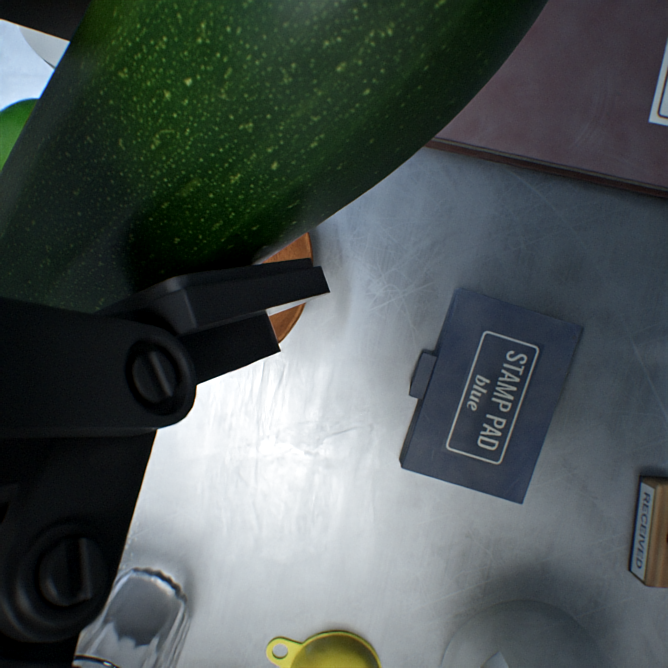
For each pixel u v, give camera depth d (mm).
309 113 72
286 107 72
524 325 342
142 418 61
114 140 81
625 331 362
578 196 355
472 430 345
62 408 54
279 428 358
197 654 367
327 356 356
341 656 348
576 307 359
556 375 344
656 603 375
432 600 370
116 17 74
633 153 332
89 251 93
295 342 355
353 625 369
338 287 354
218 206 84
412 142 82
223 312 74
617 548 371
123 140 80
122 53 75
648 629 376
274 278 87
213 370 81
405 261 354
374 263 353
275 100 71
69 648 57
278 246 99
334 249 352
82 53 81
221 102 72
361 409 359
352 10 64
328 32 65
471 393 343
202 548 362
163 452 357
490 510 367
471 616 371
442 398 343
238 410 357
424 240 353
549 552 370
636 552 362
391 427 361
